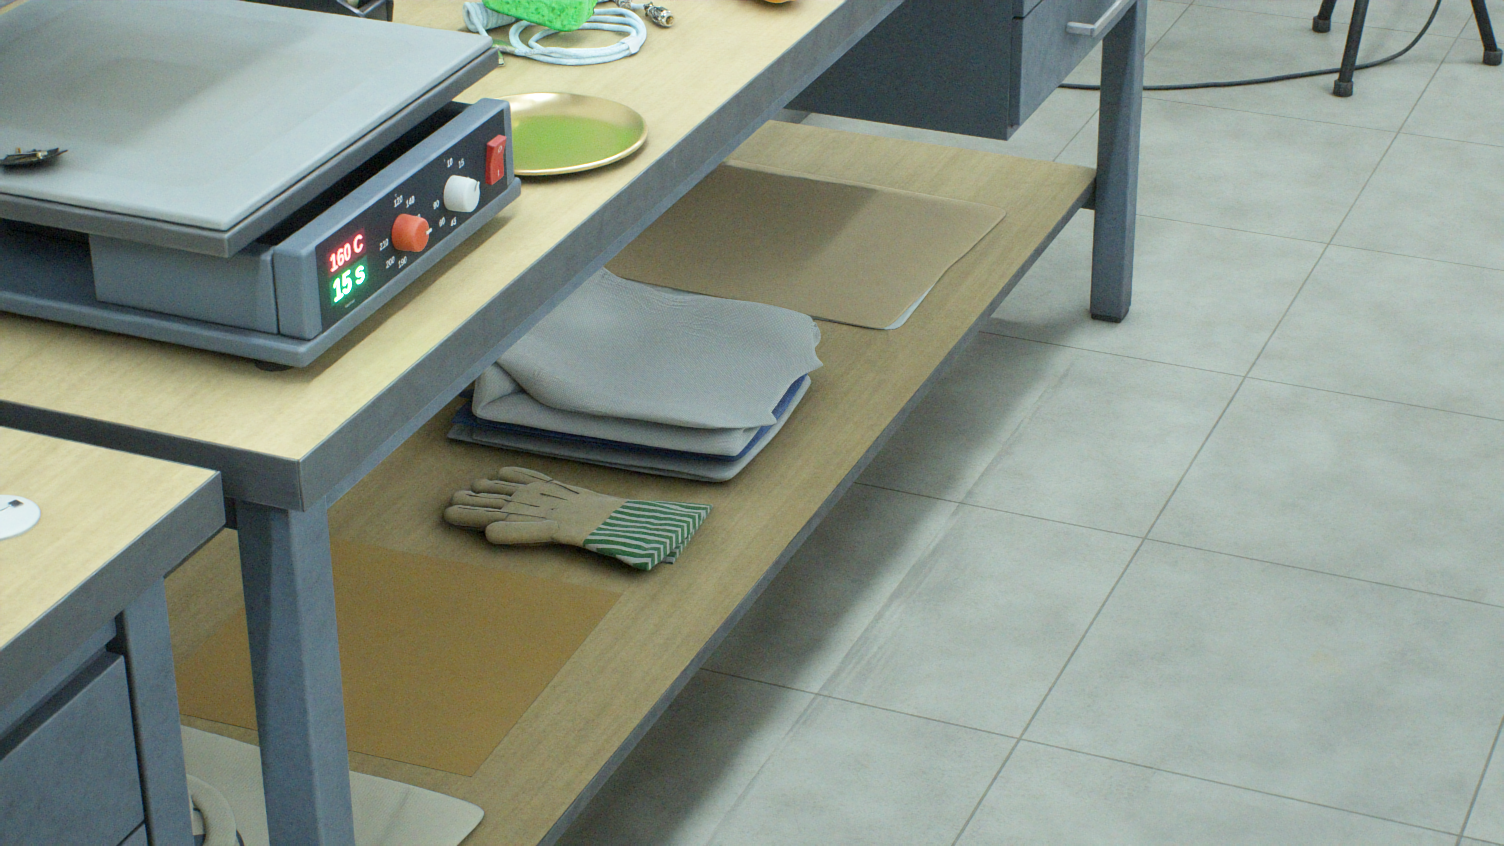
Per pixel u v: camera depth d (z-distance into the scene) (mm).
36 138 2044
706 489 3110
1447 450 3597
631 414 3088
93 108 2093
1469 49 4829
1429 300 3977
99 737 1861
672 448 3094
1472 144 4466
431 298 2110
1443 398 3720
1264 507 3475
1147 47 4853
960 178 3851
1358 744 3031
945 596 3302
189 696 2762
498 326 2124
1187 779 2978
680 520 3000
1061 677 3150
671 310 3312
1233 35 4899
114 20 2256
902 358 3381
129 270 2013
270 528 1968
